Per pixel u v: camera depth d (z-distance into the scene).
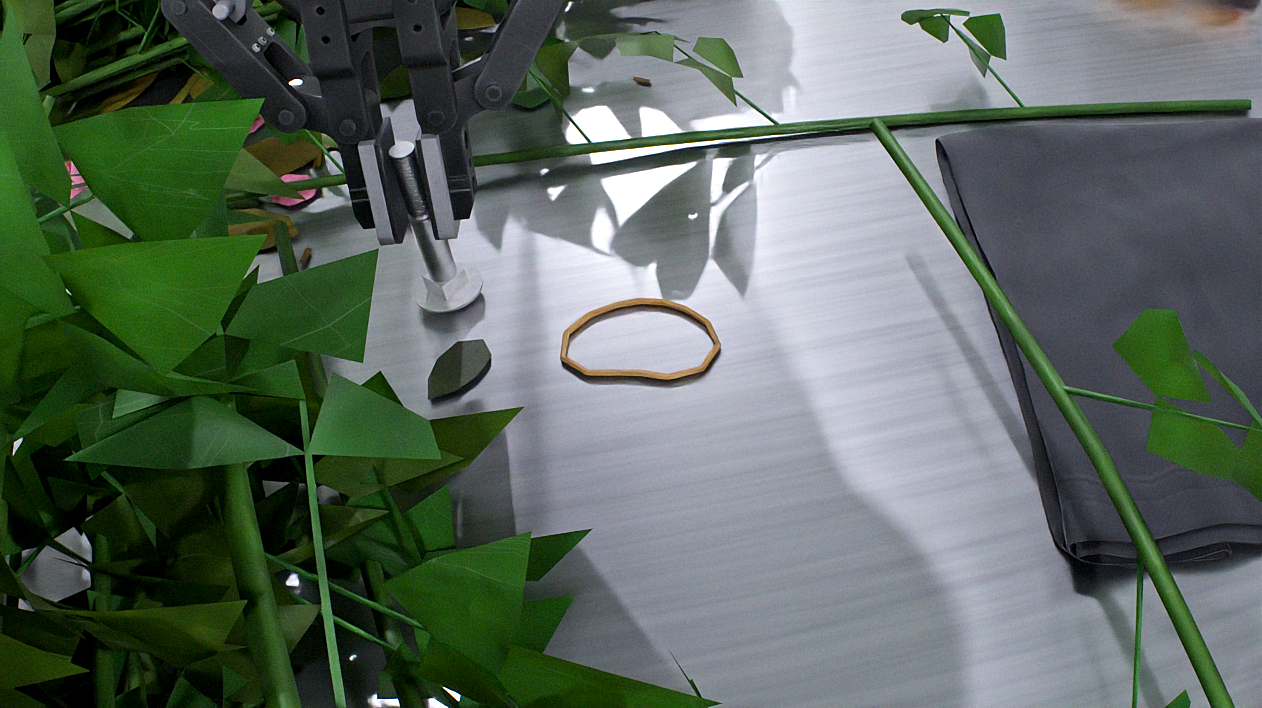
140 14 0.516
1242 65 0.426
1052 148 0.375
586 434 0.330
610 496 0.313
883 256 0.368
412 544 0.279
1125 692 0.247
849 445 0.314
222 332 0.212
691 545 0.298
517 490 0.319
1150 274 0.325
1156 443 0.249
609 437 0.328
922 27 0.427
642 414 0.333
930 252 0.367
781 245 0.378
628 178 0.416
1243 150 0.367
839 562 0.287
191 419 0.216
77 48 0.499
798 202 0.393
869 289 0.358
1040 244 0.347
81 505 0.251
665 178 0.413
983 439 0.309
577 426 0.333
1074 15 0.465
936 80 0.438
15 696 0.203
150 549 0.243
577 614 0.287
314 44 0.299
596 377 0.346
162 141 0.192
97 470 0.221
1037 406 0.295
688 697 0.192
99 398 0.242
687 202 0.401
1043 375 0.265
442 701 0.260
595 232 0.396
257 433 0.216
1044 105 0.418
